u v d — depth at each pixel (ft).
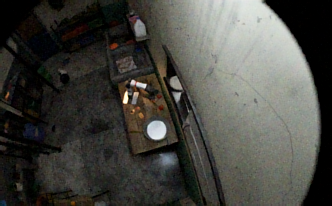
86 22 9.998
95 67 10.723
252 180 1.302
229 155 1.859
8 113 7.035
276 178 0.866
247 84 1.081
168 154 8.345
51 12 6.983
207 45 1.513
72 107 9.839
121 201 7.764
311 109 0.428
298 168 0.588
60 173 8.497
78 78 10.601
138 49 7.769
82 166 8.536
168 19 2.361
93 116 9.437
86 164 8.555
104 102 9.654
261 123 1.027
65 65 11.375
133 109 6.266
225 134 1.860
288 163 0.709
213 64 1.581
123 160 8.459
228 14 0.849
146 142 5.929
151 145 5.878
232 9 0.759
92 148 8.818
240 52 0.989
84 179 8.286
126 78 7.130
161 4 2.273
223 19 0.958
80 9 8.250
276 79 0.691
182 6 1.555
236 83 1.258
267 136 0.969
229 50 1.138
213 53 1.466
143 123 6.162
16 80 6.912
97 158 8.612
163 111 6.236
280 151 0.808
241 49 0.955
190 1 1.285
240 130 1.439
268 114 0.901
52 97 10.410
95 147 8.820
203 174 3.296
